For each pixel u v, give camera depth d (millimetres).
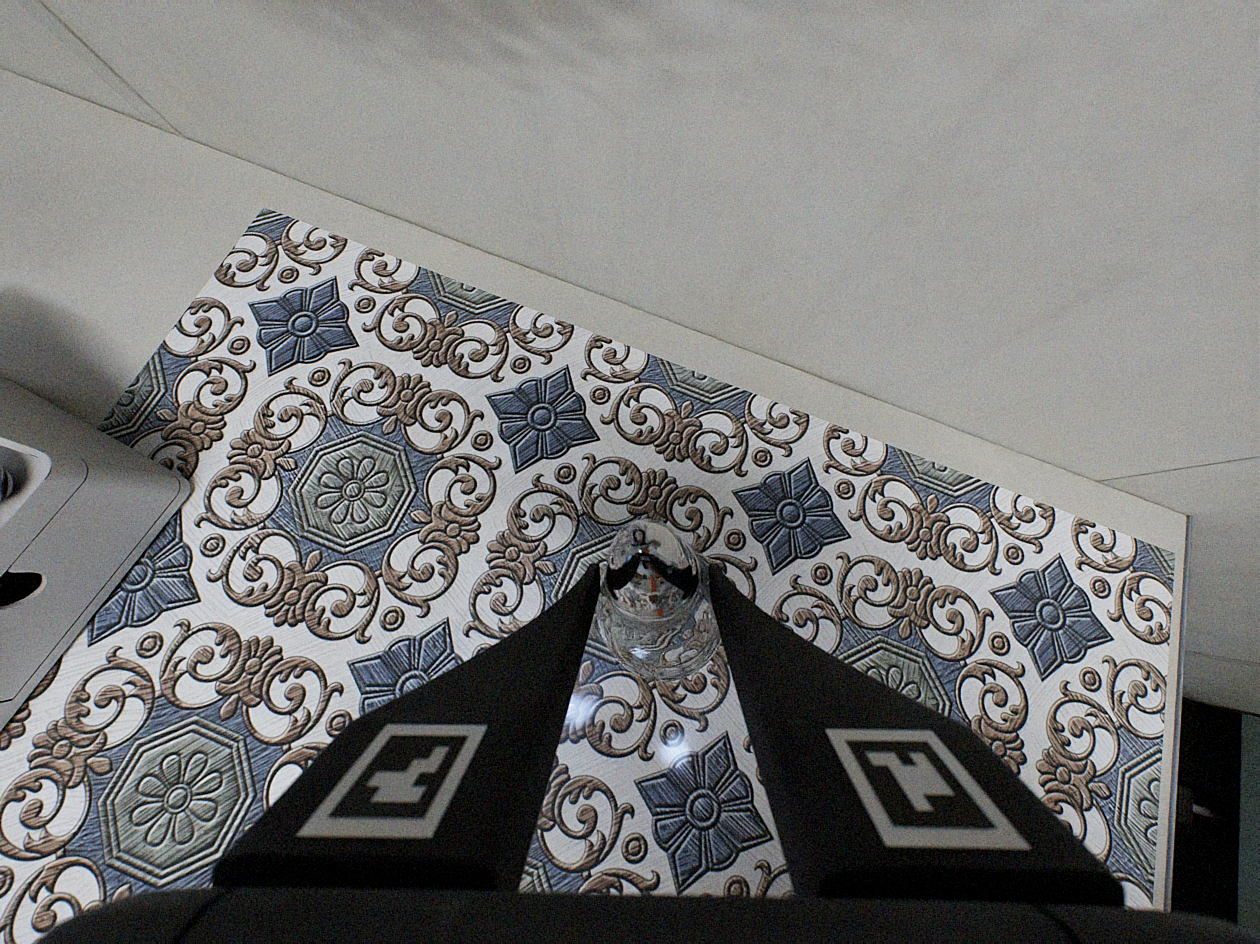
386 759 63
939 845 50
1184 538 263
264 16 180
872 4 109
